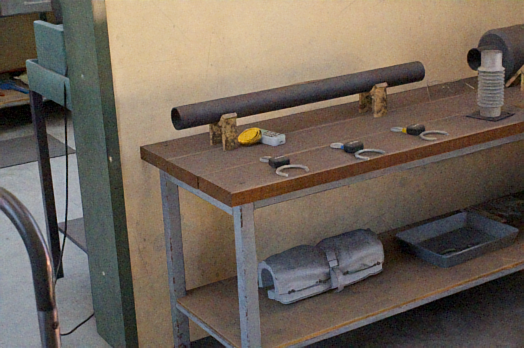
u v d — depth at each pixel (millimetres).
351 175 2446
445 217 3167
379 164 2487
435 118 2805
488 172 3482
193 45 2717
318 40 2942
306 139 2663
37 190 4433
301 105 2967
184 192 2816
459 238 3109
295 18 2878
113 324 2888
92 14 2531
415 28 3137
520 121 2734
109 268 2817
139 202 2744
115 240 2727
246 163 2479
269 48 2855
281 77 2902
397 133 2672
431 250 3027
